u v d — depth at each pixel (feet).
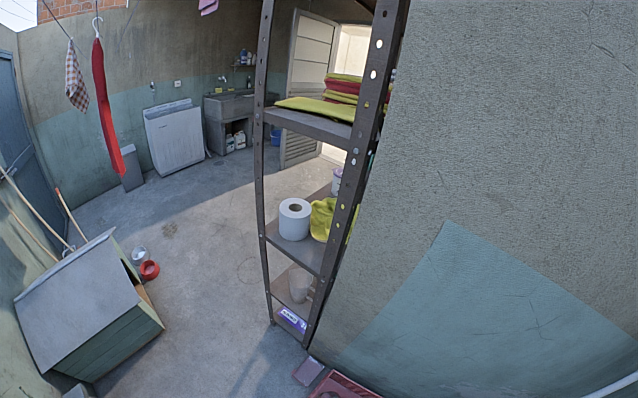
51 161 3.176
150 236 5.028
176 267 4.506
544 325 0.686
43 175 2.702
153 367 2.386
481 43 0.512
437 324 1.264
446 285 1.099
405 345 1.599
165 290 3.897
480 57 0.546
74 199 4.575
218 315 3.841
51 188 3.188
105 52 3.524
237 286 4.559
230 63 8.842
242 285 4.613
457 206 0.892
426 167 0.918
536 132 0.520
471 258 0.935
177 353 2.846
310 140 9.996
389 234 1.214
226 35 7.647
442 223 0.977
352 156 1.178
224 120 8.593
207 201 6.850
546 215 0.592
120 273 2.222
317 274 1.939
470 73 0.606
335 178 2.882
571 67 0.289
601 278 0.375
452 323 1.174
